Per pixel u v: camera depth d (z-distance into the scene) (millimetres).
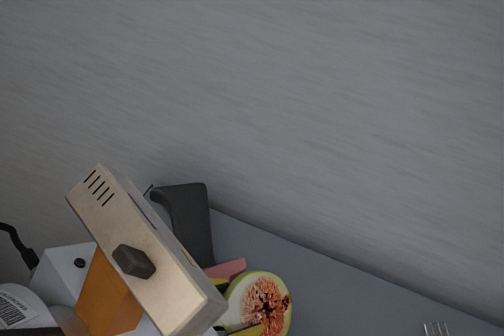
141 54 521
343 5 398
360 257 574
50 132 680
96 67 562
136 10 488
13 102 673
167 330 251
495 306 533
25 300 269
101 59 551
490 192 448
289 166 532
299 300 550
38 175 766
